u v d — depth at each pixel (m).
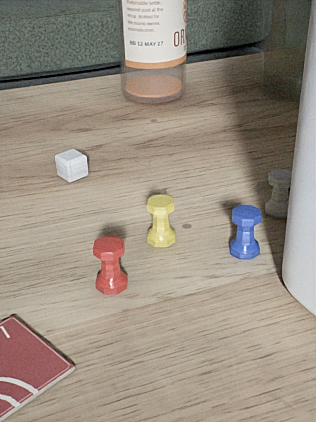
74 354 0.279
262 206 0.386
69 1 0.913
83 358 0.277
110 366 0.272
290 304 0.305
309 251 0.278
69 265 0.337
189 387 0.261
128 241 0.356
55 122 0.510
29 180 0.423
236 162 0.440
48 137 0.484
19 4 0.893
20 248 0.353
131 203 0.393
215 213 0.380
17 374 0.266
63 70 0.955
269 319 0.296
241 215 0.327
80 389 0.261
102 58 0.944
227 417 0.247
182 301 0.309
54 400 0.257
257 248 0.339
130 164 0.441
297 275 0.292
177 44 0.516
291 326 0.292
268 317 0.297
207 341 0.284
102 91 0.570
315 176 0.259
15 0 0.903
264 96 0.549
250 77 0.594
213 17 0.977
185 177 0.422
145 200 0.396
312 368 0.269
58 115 0.523
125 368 0.271
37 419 0.249
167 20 0.500
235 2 0.979
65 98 0.557
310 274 0.283
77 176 0.420
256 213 0.329
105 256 0.302
